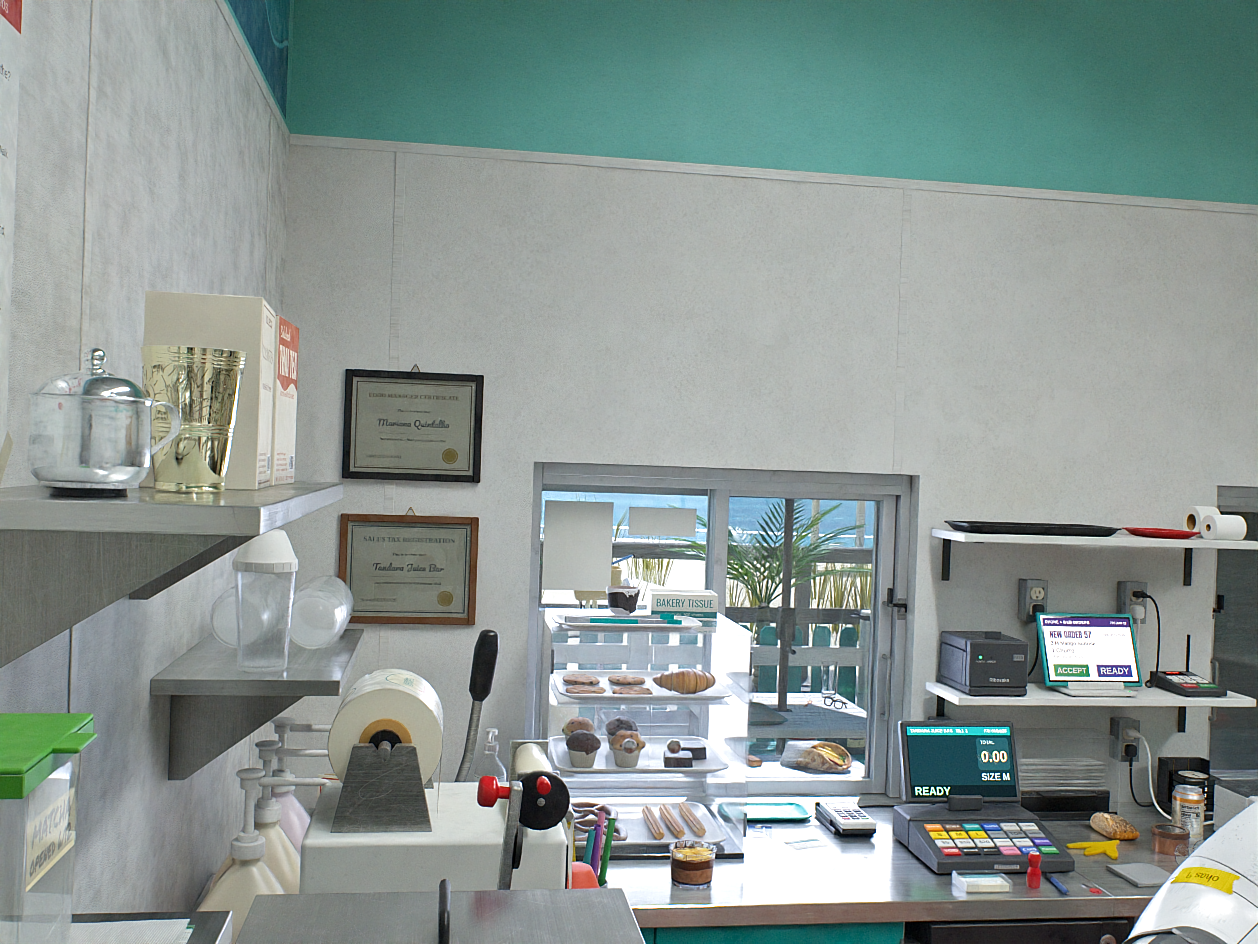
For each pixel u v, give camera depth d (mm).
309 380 2734
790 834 2676
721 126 2867
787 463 2903
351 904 1007
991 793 2676
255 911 985
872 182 2922
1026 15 2978
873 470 2936
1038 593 2953
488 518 2798
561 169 2812
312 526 2739
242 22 2086
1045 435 3001
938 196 2951
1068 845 2647
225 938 786
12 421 1057
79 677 1280
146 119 1475
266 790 1822
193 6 1710
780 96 2887
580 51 2814
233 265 2090
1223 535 2867
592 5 2817
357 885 1350
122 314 1398
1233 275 3072
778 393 2897
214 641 1910
